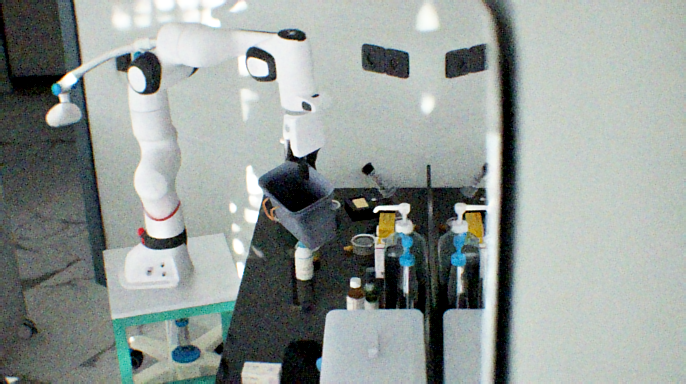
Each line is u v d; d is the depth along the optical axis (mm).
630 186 341
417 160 3403
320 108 2606
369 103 3428
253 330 2706
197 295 3155
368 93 3416
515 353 725
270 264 2993
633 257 337
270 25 3546
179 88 3914
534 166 613
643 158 321
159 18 3839
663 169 295
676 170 280
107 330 4339
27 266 4814
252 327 2718
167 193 3063
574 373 459
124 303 3126
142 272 3198
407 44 3257
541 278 581
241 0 3578
